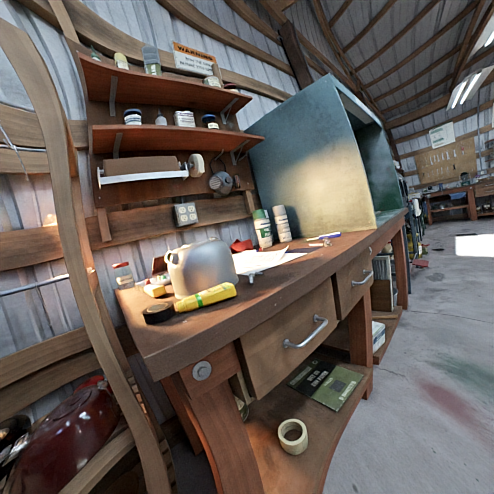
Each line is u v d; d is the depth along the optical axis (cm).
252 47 148.8
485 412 69.5
